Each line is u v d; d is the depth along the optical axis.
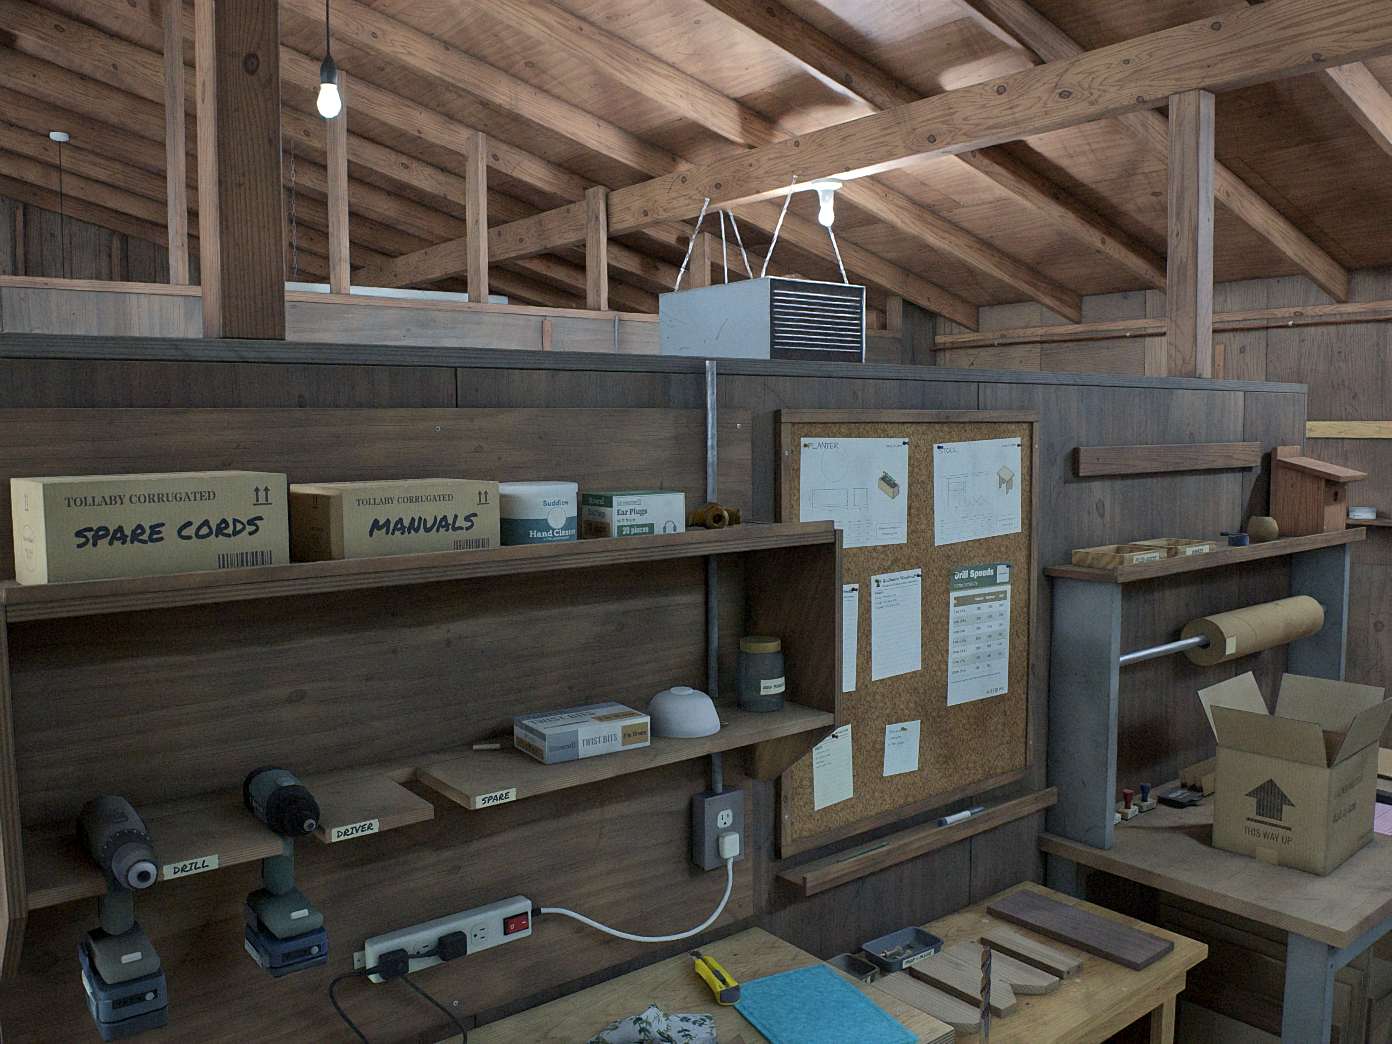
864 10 3.464
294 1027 1.524
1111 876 2.845
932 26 3.480
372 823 1.343
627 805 1.857
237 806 1.387
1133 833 2.619
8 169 6.684
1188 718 3.042
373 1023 1.597
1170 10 3.140
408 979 1.588
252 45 1.436
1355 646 4.792
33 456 1.291
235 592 1.229
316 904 1.536
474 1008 1.699
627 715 1.651
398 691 1.594
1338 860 2.379
